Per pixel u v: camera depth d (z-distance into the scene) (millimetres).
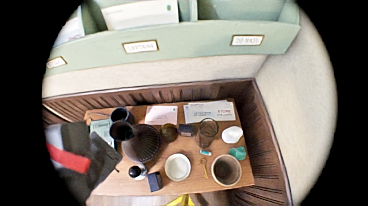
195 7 257
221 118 659
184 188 523
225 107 687
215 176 477
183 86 594
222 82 592
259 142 580
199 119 658
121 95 626
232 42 310
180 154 567
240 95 727
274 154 459
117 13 290
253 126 629
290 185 387
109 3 269
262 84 542
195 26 269
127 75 521
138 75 528
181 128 551
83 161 160
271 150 489
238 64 520
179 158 578
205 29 277
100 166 233
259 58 496
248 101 663
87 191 151
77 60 307
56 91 550
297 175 359
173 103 710
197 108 687
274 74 457
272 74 468
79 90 570
